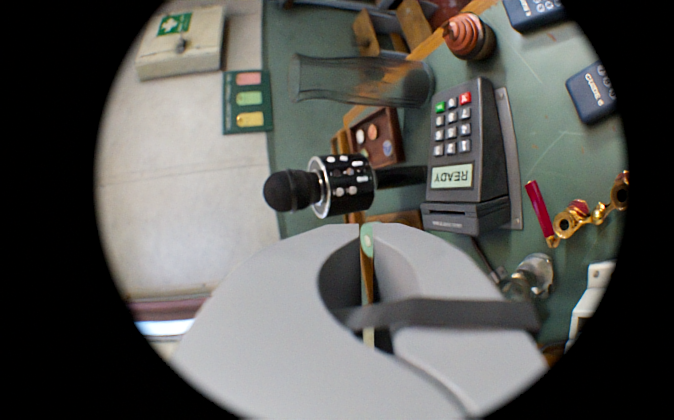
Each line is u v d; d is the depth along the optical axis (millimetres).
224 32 1163
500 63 270
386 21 1486
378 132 530
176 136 995
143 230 857
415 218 447
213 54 987
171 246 909
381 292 89
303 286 55
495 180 270
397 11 1421
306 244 81
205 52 966
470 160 274
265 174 1158
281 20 1327
